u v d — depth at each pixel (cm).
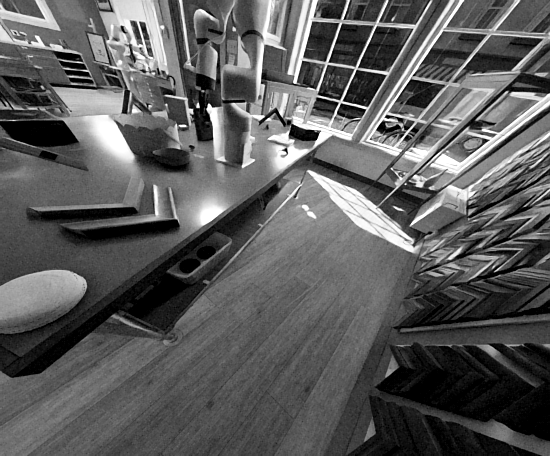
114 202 43.3
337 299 117.5
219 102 256.8
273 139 102.5
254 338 92.5
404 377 65.3
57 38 401.4
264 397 76.3
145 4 323.7
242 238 113.8
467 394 46.4
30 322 21.1
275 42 225.8
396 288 132.4
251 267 125.4
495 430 39.4
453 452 39.5
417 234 192.5
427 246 152.8
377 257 154.5
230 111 54.7
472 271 81.8
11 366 20.2
